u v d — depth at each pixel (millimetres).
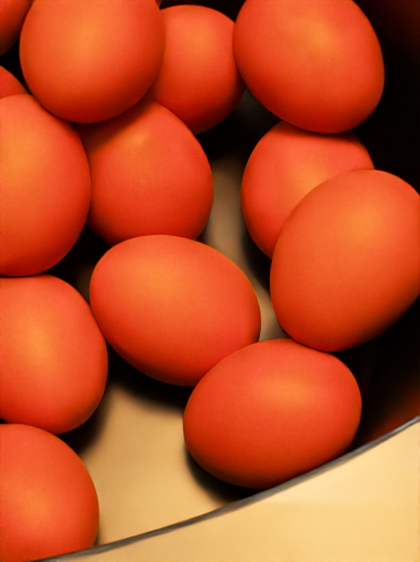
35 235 357
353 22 369
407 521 126
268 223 381
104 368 368
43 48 350
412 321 382
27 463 339
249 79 381
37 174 353
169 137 379
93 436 388
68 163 360
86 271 411
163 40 368
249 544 125
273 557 125
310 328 347
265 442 345
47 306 361
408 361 363
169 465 385
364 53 368
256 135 431
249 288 376
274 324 403
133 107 379
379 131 414
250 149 429
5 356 355
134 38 353
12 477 336
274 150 384
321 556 125
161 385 395
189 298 359
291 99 372
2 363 355
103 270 365
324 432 345
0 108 361
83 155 369
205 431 355
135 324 360
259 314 379
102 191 378
